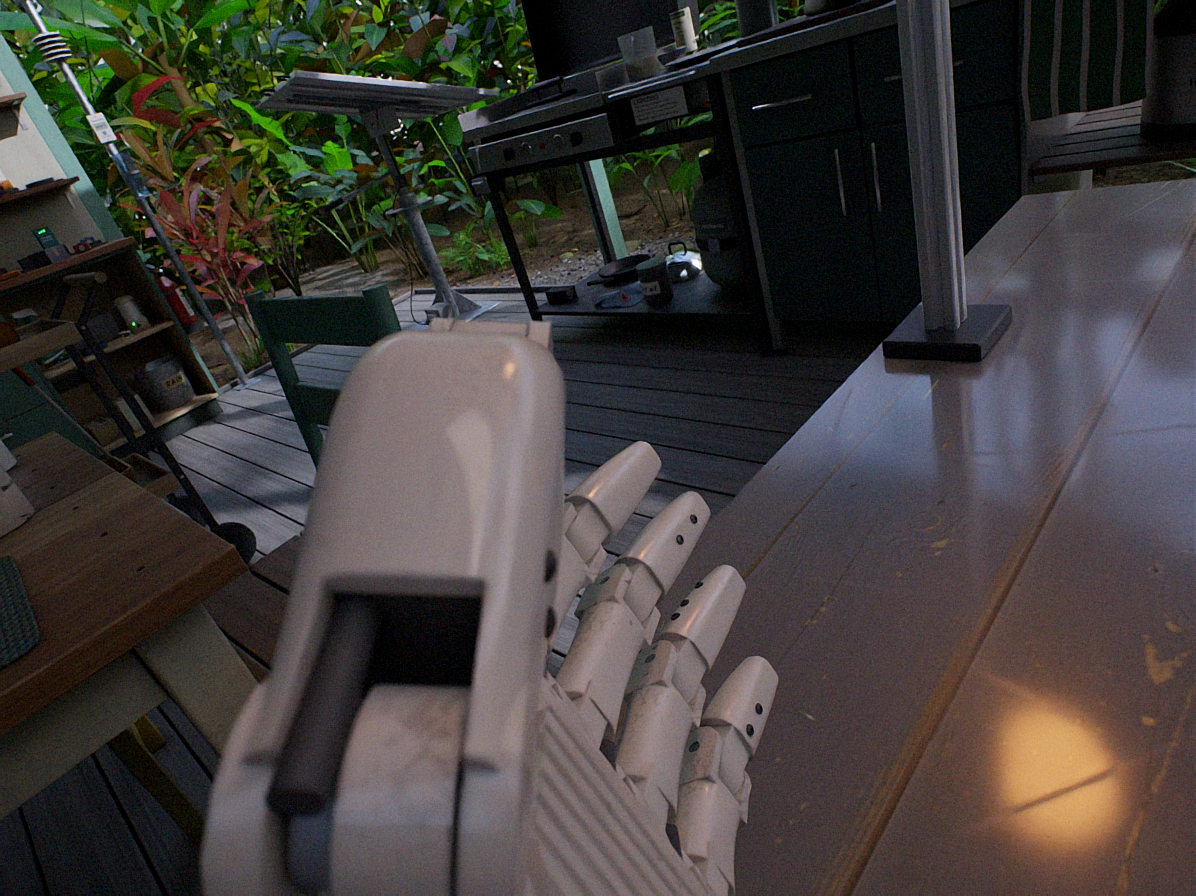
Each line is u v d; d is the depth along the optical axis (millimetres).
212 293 5176
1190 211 540
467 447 54
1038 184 1711
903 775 237
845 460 397
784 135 1952
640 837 87
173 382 3596
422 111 3720
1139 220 553
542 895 63
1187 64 1438
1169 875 194
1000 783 226
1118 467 331
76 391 3609
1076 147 1673
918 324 485
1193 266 469
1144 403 365
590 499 162
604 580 166
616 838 81
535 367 61
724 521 382
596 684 133
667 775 137
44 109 3393
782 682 283
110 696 615
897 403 432
